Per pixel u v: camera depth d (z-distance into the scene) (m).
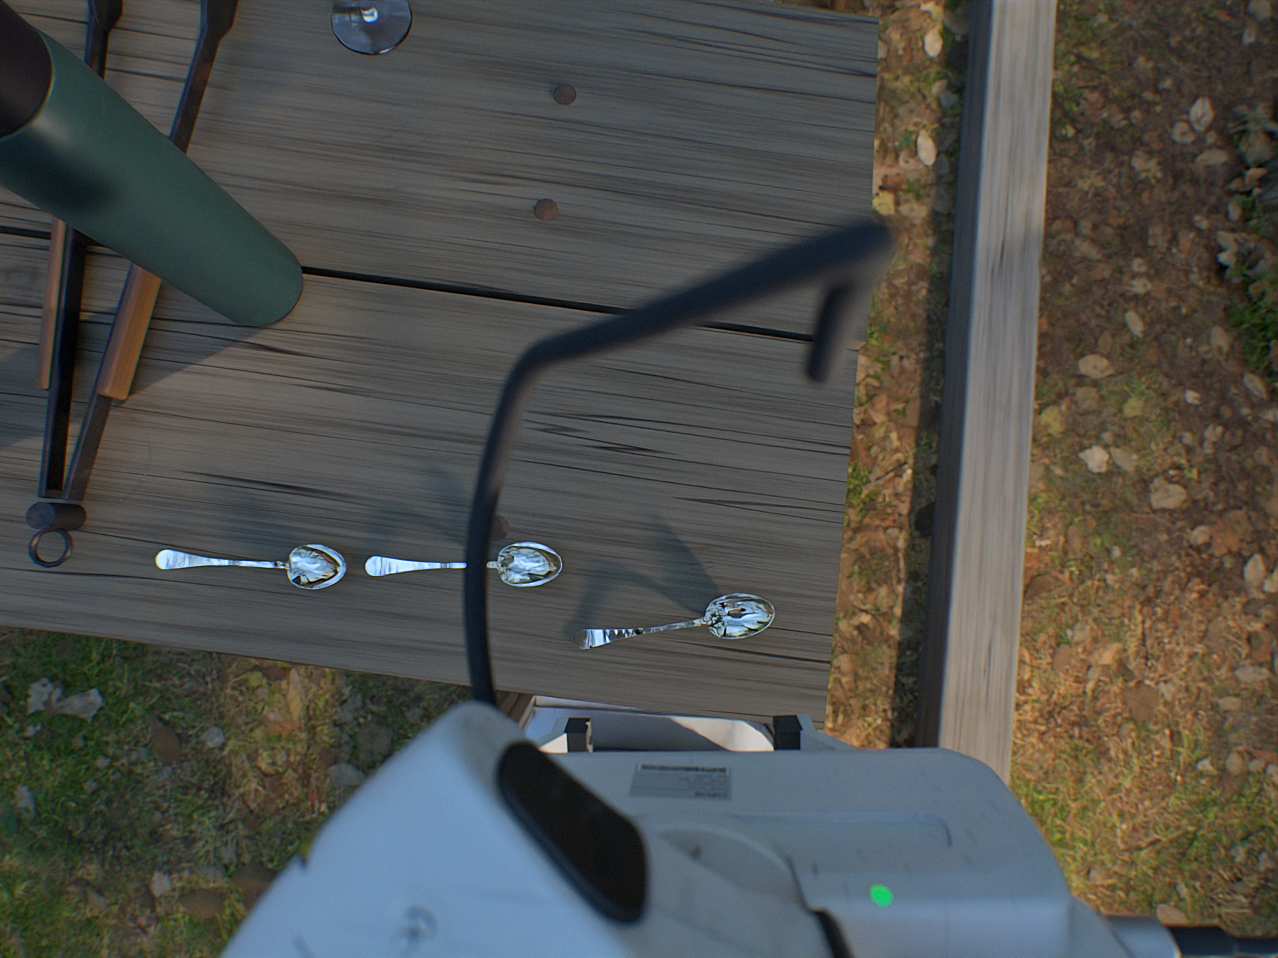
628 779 0.196
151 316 0.432
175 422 0.424
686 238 0.455
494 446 0.118
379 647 0.412
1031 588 1.219
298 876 0.096
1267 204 1.307
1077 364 1.278
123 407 0.424
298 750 1.130
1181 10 1.390
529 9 0.472
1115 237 1.316
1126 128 1.351
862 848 0.163
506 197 0.453
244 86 0.455
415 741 0.100
